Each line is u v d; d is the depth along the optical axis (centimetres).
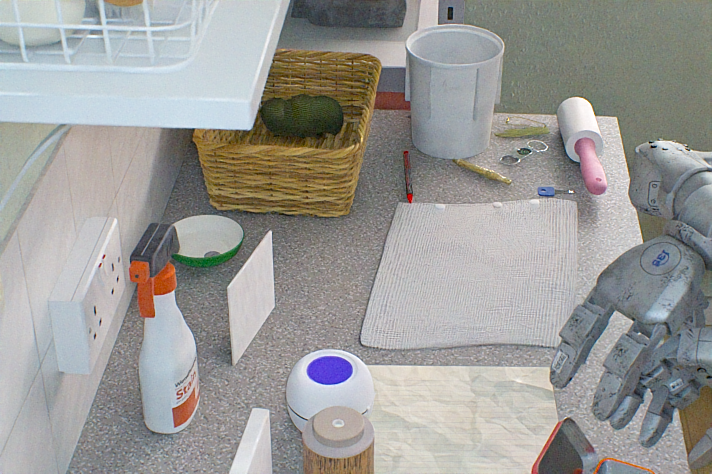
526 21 260.8
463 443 130.2
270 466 121.7
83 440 130.6
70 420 127.3
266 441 118.7
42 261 116.3
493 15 260.6
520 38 263.0
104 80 82.5
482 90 174.3
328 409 116.2
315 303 150.6
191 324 147.2
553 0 258.0
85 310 119.5
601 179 168.0
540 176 175.5
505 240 161.3
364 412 128.9
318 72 185.2
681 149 131.2
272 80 196.1
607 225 165.0
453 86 172.6
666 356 115.8
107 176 138.1
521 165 178.0
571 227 164.3
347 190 163.6
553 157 179.9
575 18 259.8
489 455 128.7
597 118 189.8
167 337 126.5
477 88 172.9
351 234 163.2
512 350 143.1
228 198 166.0
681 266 115.2
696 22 258.5
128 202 148.0
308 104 180.0
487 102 176.4
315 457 113.6
